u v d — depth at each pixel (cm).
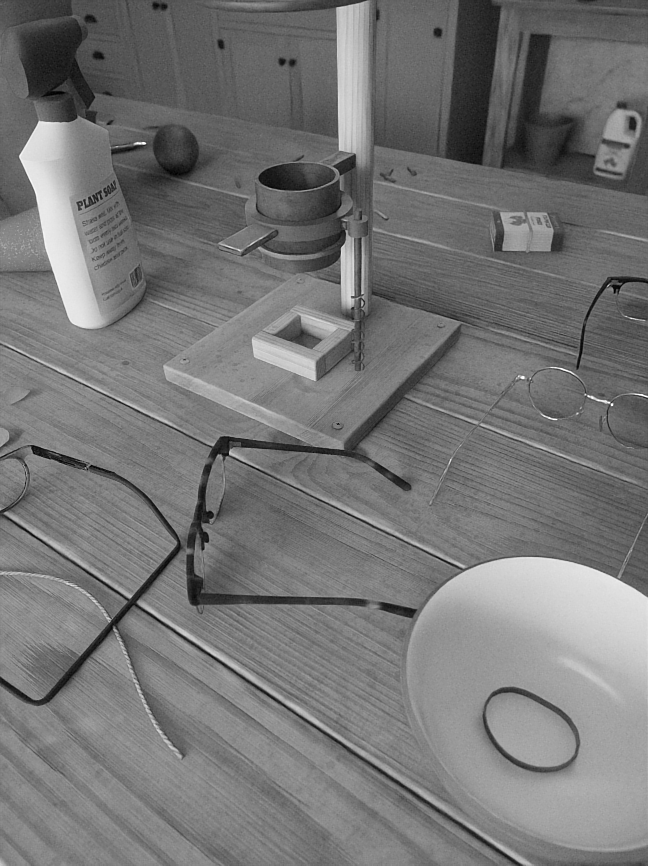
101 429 56.9
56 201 60.6
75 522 48.9
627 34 248.4
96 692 38.8
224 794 34.3
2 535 48.2
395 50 282.9
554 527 47.2
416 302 71.5
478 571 36.4
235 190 97.5
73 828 33.3
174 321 70.1
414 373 59.2
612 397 58.1
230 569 45.2
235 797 34.2
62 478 52.5
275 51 316.2
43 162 57.9
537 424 55.7
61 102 58.0
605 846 26.4
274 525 48.1
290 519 48.5
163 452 54.5
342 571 44.8
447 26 265.6
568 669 37.4
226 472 52.5
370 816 33.3
